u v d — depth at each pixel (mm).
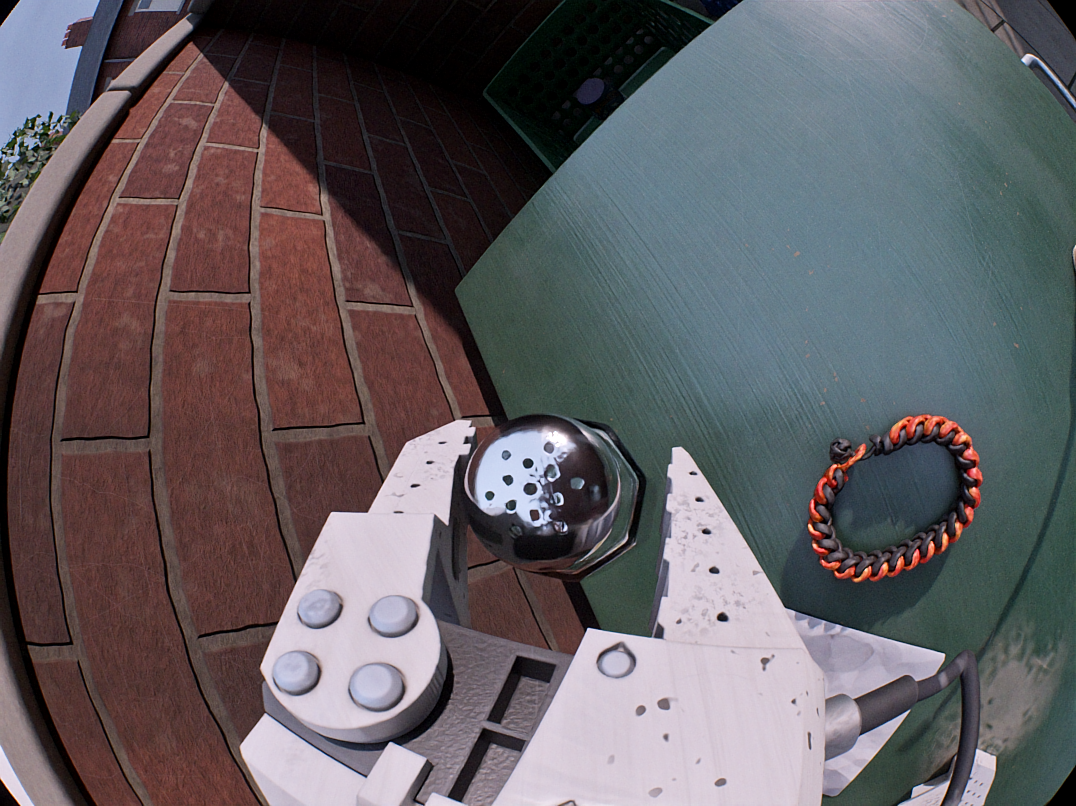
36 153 262
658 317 239
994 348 108
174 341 208
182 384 202
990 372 110
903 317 144
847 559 153
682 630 50
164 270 218
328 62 561
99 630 100
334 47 604
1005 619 86
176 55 302
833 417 173
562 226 283
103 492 137
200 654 138
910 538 141
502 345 326
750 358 203
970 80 74
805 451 183
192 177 265
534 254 302
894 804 92
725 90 192
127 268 194
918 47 93
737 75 184
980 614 101
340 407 276
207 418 206
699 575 60
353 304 329
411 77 754
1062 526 66
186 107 288
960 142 98
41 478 105
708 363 219
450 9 628
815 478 179
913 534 140
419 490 84
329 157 411
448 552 69
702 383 222
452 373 363
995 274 102
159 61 250
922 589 131
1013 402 100
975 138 89
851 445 159
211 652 143
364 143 474
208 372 218
